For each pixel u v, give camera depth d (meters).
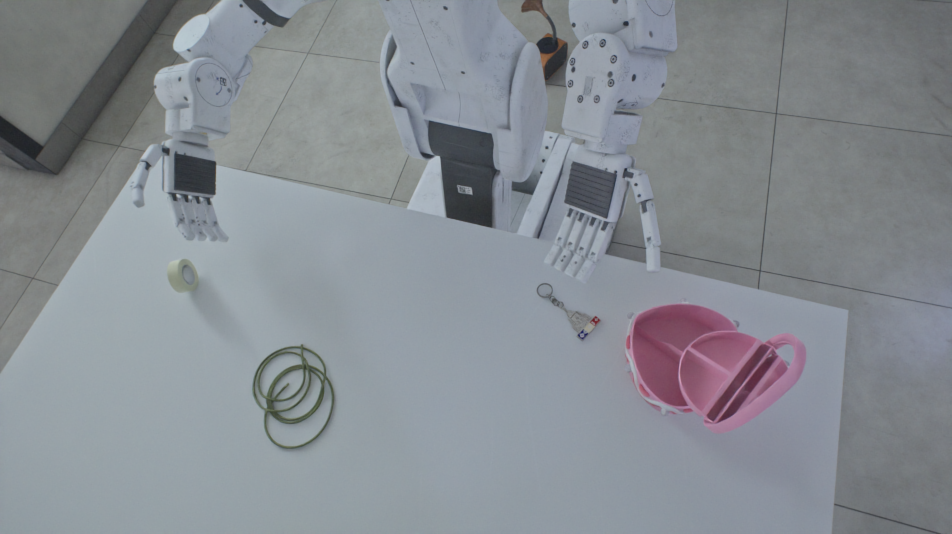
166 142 0.817
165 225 0.950
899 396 1.362
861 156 1.651
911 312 1.442
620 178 0.642
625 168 0.639
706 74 1.859
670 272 0.787
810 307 0.739
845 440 1.338
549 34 1.898
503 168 0.847
